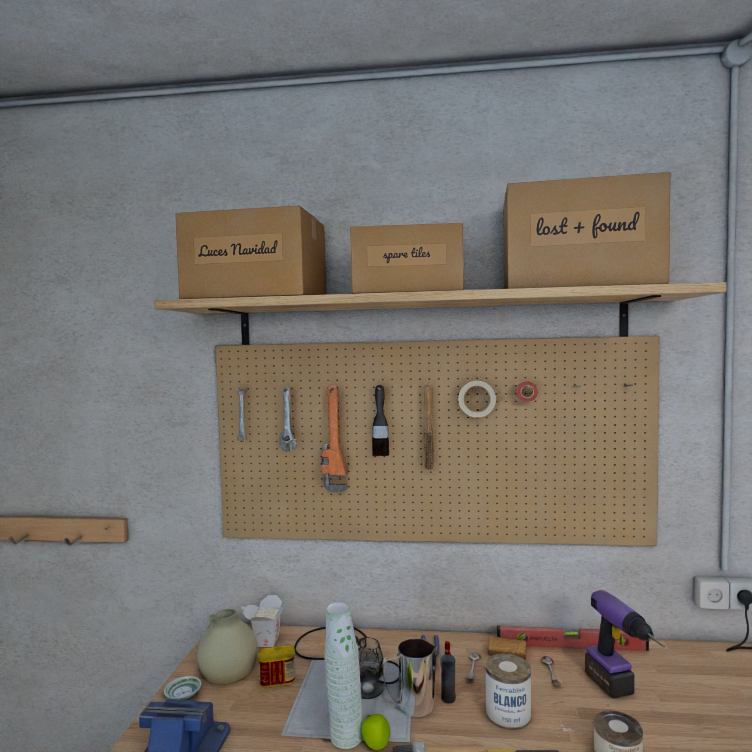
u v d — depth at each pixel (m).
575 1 1.377
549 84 1.642
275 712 1.405
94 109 1.803
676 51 1.578
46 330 1.875
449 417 1.728
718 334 1.637
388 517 1.771
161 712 1.228
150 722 1.214
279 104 1.735
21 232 1.861
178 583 1.885
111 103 1.796
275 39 1.519
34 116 1.828
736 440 1.651
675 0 1.382
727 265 1.611
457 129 1.680
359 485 1.775
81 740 1.968
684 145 1.612
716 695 1.434
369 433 1.760
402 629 1.807
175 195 1.793
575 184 1.399
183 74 1.704
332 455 1.708
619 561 1.714
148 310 1.830
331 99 1.716
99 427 1.878
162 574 1.889
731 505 1.666
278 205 1.757
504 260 1.624
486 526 1.738
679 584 1.699
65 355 1.874
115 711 1.945
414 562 1.787
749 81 1.581
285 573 1.839
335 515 1.791
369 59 1.637
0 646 1.978
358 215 1.731
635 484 1.678
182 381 1.833
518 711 1.320
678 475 1.677
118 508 1.890
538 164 1.661
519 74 1.649
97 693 1.948
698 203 1.618
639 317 1.658
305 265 1.493
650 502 1.677
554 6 1.396
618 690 1.428
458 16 1.430
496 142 1.670
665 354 1.657
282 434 1.734
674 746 1.259
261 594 1.854
